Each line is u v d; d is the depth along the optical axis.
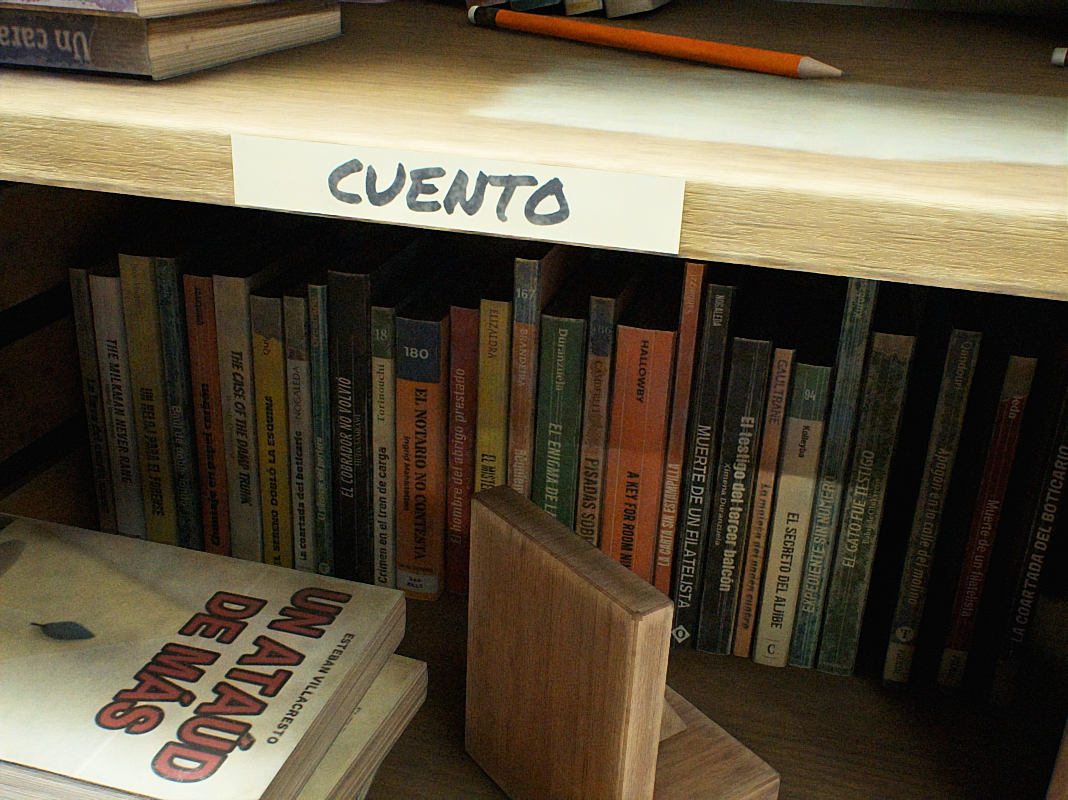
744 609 0.635
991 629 0.636
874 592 0.714
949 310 0.570
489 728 0.536
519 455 0.632
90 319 0.672
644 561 0.639
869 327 0.559
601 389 0.607
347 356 0.635
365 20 0.486
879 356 0.561
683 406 0.599
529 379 0.613
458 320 0.623
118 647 0.486
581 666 0.461
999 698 0.614
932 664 0.645
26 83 0.299
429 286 0.670
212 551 0.722
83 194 0.674
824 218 0.233
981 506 0.579
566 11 0.543
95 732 0.436
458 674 0.620
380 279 0.633
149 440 0.692
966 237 0.228
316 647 0.492
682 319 0.581
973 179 0.240
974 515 0.583
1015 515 0.617
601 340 0.596
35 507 0.670
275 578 0.540
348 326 0.627
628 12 0.537
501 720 0.525
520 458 0.632
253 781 0.416
